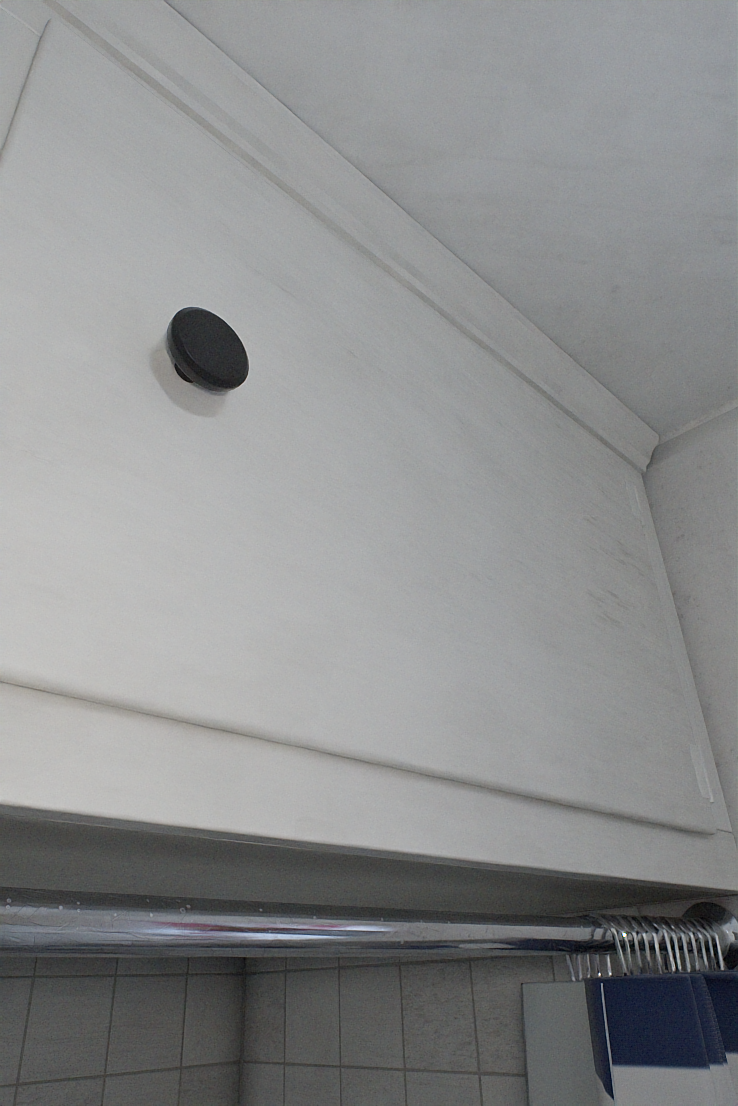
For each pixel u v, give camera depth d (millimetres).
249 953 370
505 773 485
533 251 696
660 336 794
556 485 711
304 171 591
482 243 687
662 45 544
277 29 527
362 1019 964
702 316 772
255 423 442
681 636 826
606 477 812
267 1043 1064
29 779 289
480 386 676
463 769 456
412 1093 879
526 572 606
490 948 485
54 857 388
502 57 548
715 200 656
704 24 533
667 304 757
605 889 627
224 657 362
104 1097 946
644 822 613
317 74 554
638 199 653
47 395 347
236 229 502
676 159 622
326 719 393
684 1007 513
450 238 681
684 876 627
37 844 354
